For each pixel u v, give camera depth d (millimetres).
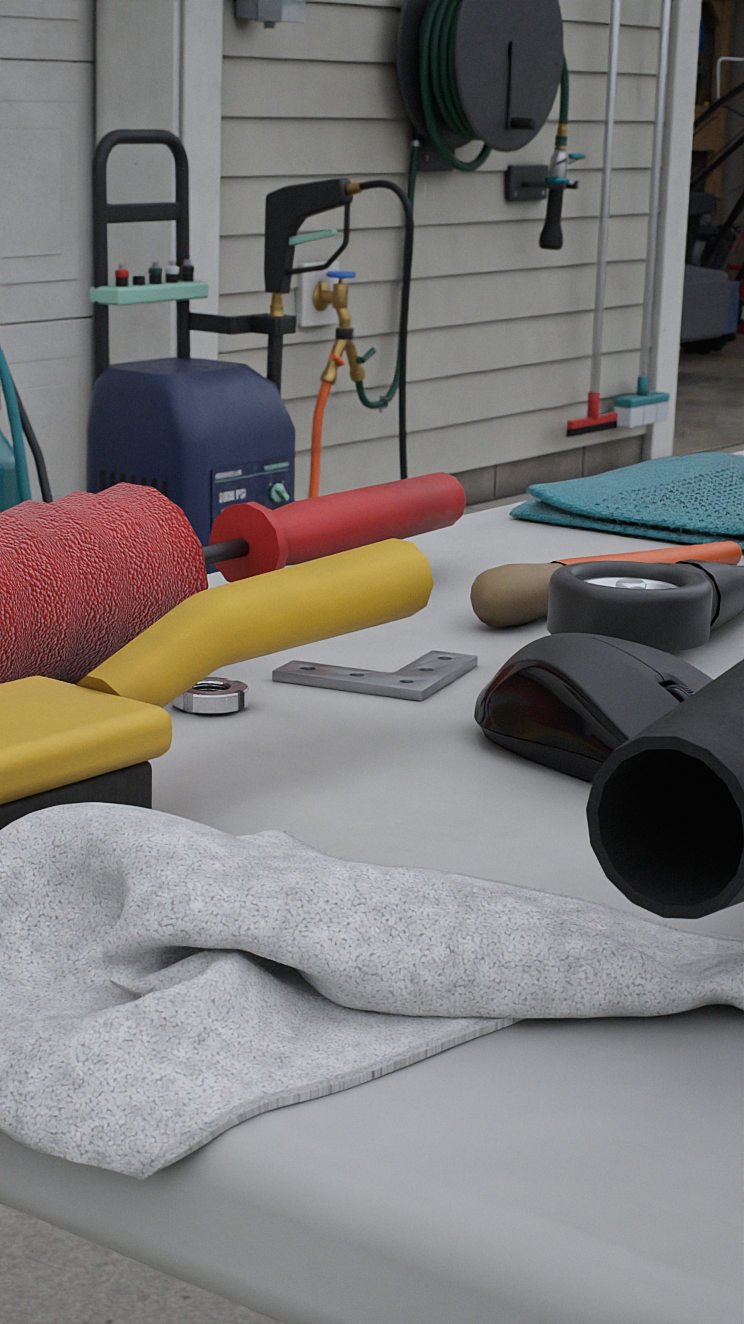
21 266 4366
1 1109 510
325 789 730
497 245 5317
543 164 5409
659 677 749
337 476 4966
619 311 5825
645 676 747
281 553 927
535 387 5556
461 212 5171
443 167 5064
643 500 1178
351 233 4867
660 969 549
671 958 584
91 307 4544
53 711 660
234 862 554
